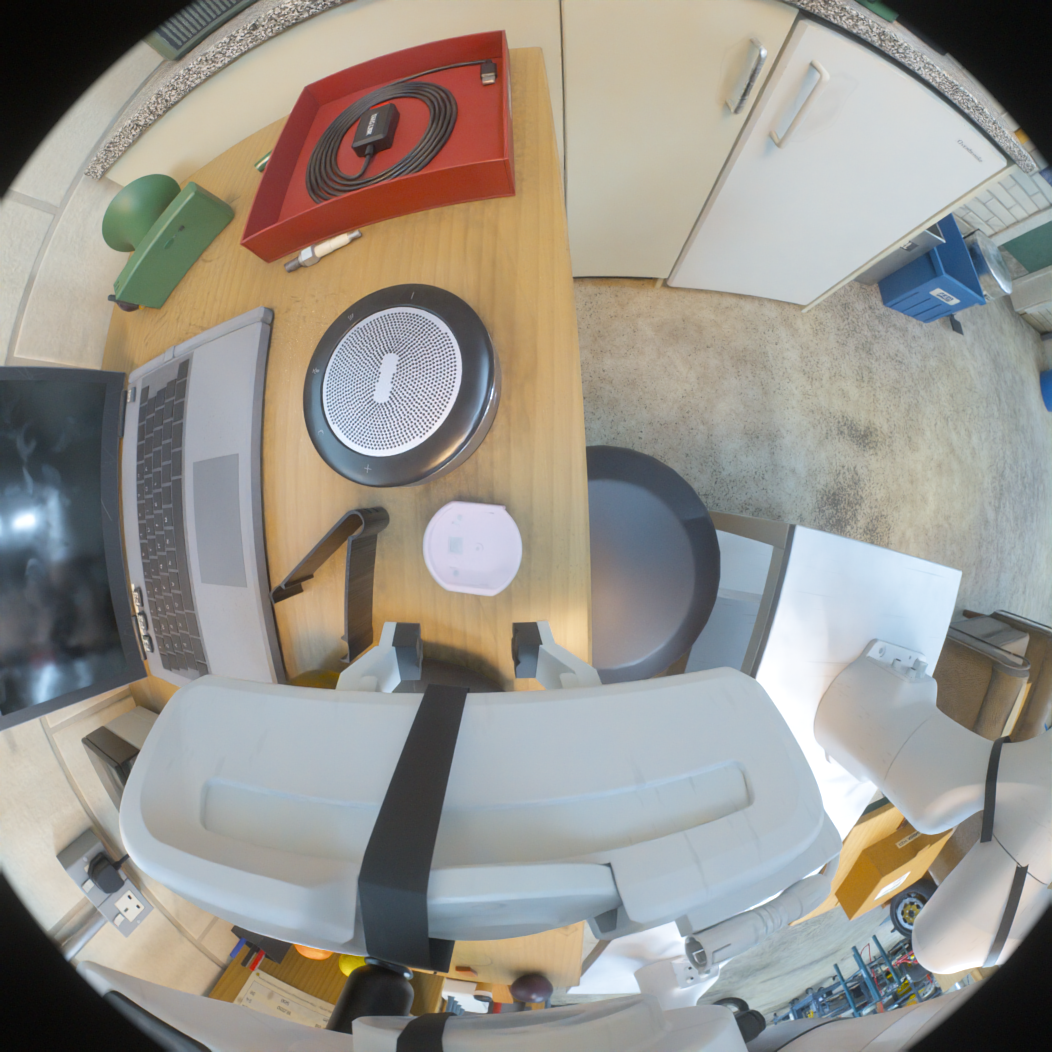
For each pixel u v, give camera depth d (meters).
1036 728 0.359
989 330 0.725
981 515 0.851
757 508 0.936
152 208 0.161
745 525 0.473
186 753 0.063
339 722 0.088
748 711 0.103
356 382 0.197
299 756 0.076
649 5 0.106
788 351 0.874
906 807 0.187
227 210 0.204
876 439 0.877
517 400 0.228
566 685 0.123
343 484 0.241
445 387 0.195
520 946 0.298
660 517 0.456
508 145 0.167
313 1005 0.208
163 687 0.287
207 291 0.230
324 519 0.245
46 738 0.136
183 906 0.222
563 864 0.055
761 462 0.921
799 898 0.052
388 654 0.130
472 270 0.219
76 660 0.172
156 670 0.262
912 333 0.807
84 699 0.172
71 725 0.186
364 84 0.183
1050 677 0.358
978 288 0.468
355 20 0.100
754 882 0.059
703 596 0.470
